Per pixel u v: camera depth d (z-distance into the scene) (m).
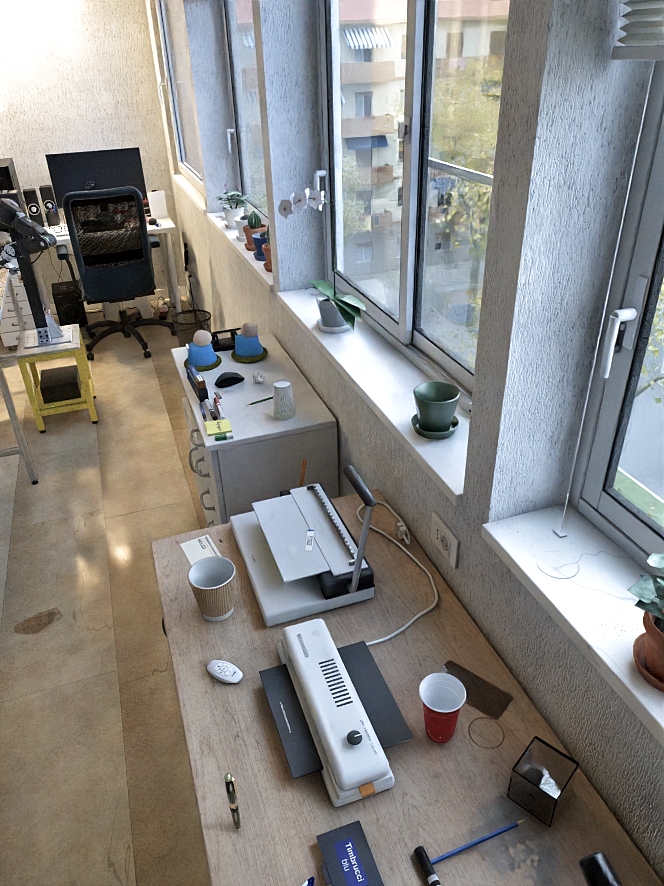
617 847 1.002
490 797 1.075
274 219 2.365
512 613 1.254
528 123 0.924
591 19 0.860
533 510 1.300
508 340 1.081
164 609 1.460
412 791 1.088
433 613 1.422
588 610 1.069
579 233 1.017
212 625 1.415
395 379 1.820
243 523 1.649
